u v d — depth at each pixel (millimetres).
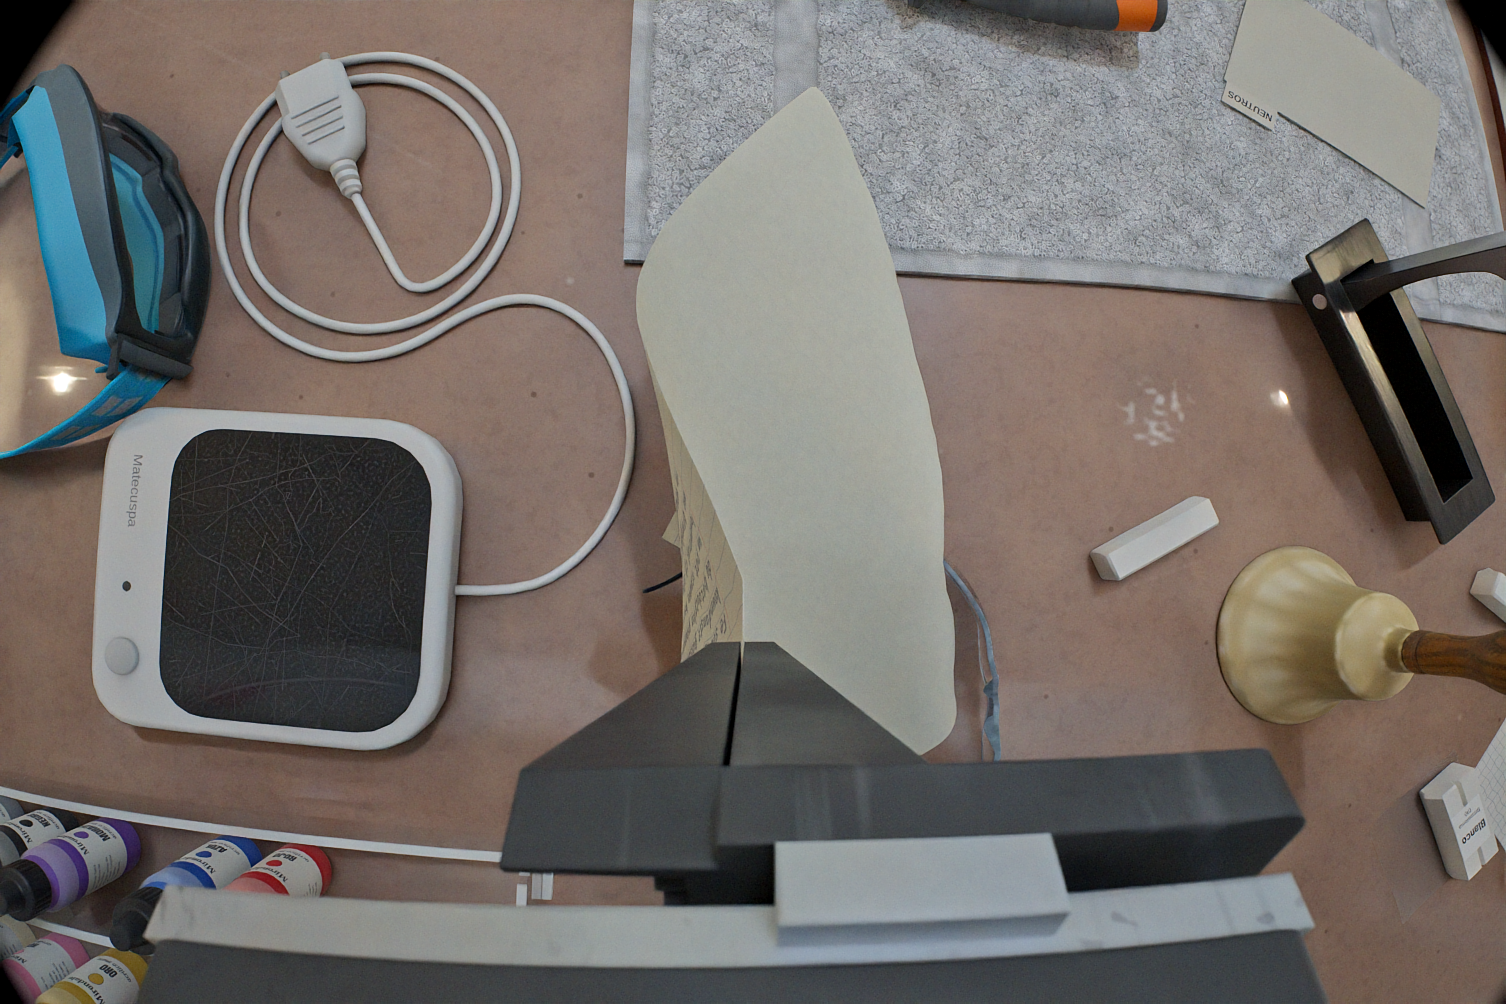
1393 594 339
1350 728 335
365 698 282
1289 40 336
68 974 228
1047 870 58
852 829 61
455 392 307
